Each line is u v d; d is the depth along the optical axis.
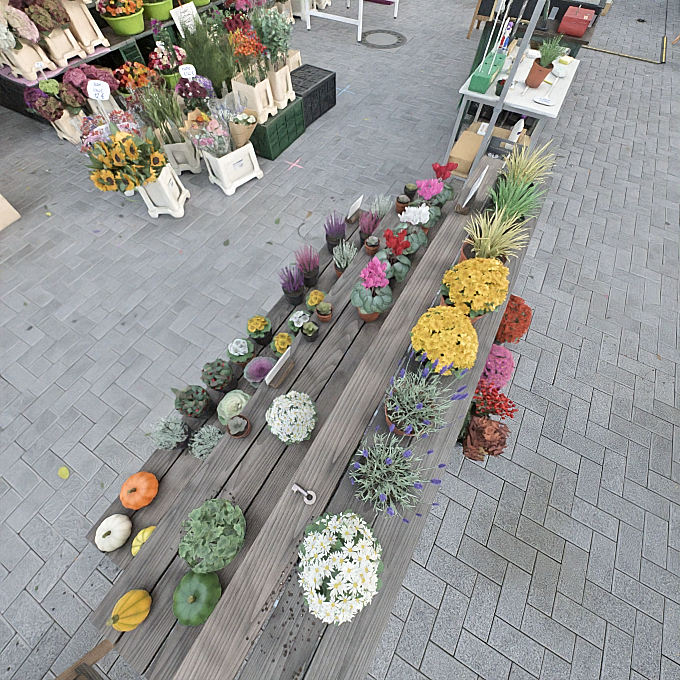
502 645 1.213
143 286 2.097
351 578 0.435
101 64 3.766
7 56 2.613
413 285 0.917
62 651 1.199
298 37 4.257
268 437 0.940
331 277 1.565
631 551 1.366
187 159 2.632
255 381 1.138
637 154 2.893
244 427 0.910
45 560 1.345
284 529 0.614
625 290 2.091
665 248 2.289
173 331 1.925
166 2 3.287
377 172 2.731
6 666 1.173
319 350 1.086
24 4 2.554
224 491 0.867
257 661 0.518
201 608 0.690
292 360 1.029
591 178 2.703
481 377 1.461
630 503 1.460
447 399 0.746
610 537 1.392
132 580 0.766
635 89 3.553
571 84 3.598
